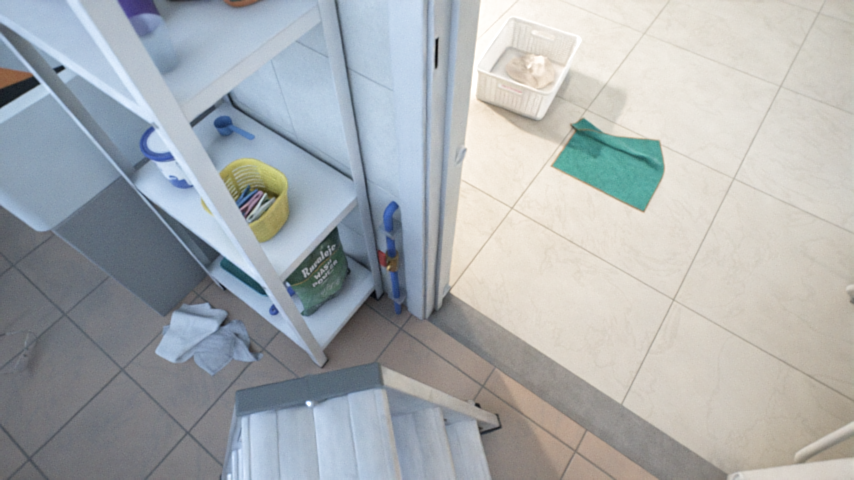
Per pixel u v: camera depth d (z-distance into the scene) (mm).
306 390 654
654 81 2049
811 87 2021
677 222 1689
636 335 1482
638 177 1788
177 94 568
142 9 597
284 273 966
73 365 1453
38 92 914
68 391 1413
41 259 1640
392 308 1536
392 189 1009
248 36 621
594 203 1733
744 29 2217
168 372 1439
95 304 1553
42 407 1392
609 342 1472
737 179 1781
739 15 2270
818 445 1208
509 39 2197
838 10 2276
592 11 2297
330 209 1034
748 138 1882
